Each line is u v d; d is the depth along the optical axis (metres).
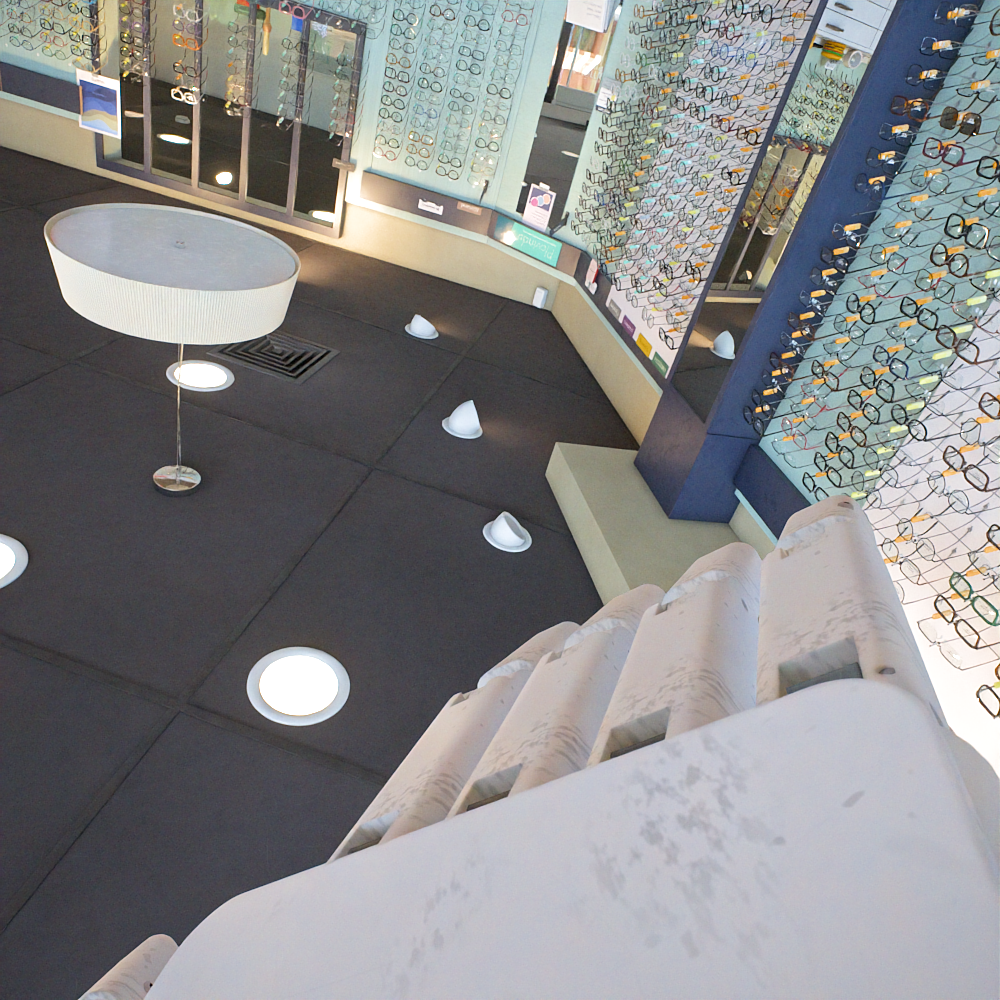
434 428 3.066
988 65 1.800
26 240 3.555
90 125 4.328
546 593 2.385
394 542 2.404
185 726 1.688
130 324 1.787
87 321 3.071
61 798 1.492
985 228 1.616
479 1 3.772
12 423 2.413
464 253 4.487
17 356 2.735
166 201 4.483
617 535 2.473
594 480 2.730
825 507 0.126
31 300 3.098
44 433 2.412
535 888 0.055
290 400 2.962
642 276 3.097
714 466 2.537
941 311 1.874
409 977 0.055
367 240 4.529
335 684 1.884
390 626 2.098
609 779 0.060
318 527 2.367
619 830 0.054
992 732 1.606
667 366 3.014
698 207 2.642
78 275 1.742
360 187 4.300
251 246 2.087
